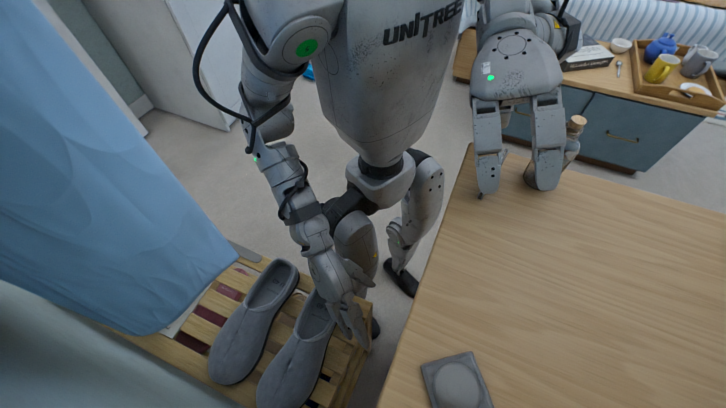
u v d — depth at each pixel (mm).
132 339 633
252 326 589
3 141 140
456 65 2009
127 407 309
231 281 707
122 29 1479
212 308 671
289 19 287
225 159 1678
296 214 466
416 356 284
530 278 329
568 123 333
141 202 211
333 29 335
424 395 266
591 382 273
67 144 158
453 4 374
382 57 352
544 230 363
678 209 383
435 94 488
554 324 301
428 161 715
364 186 606
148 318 305
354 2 306
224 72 1618
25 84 135
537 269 335
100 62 1600
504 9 332
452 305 311
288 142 1759
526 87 295
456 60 1984
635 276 331
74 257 208
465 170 417
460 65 1998
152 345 627
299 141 1765
